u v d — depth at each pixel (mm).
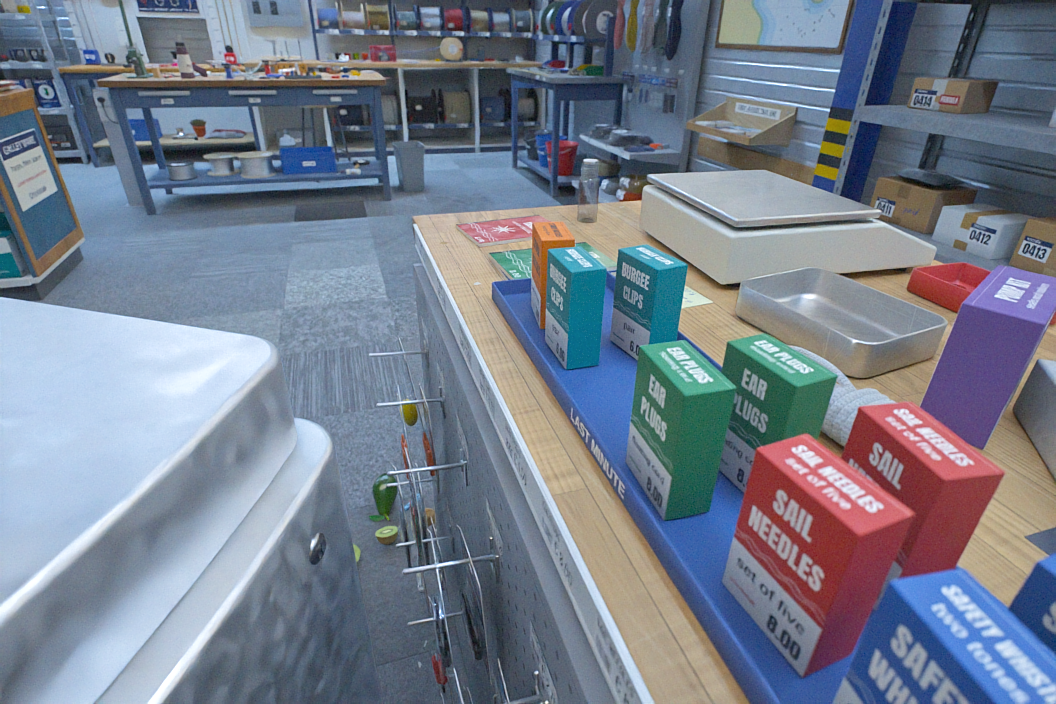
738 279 719
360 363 2380
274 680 429
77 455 352
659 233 867
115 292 2965
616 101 4661
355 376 2290
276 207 4408
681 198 803
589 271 502
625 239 905
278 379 465
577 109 5701
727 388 337
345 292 3015
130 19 5558
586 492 406
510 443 484
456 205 4547
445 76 6654
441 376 817
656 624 316
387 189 4590
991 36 2099
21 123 2849
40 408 394
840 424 438
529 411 491
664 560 345
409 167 4802
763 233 698
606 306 675
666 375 350
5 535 296
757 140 3028
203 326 2647
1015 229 1843
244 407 418
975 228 1904
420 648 1289
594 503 397
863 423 320
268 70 4392
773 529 287
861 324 644
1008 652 194
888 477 305
